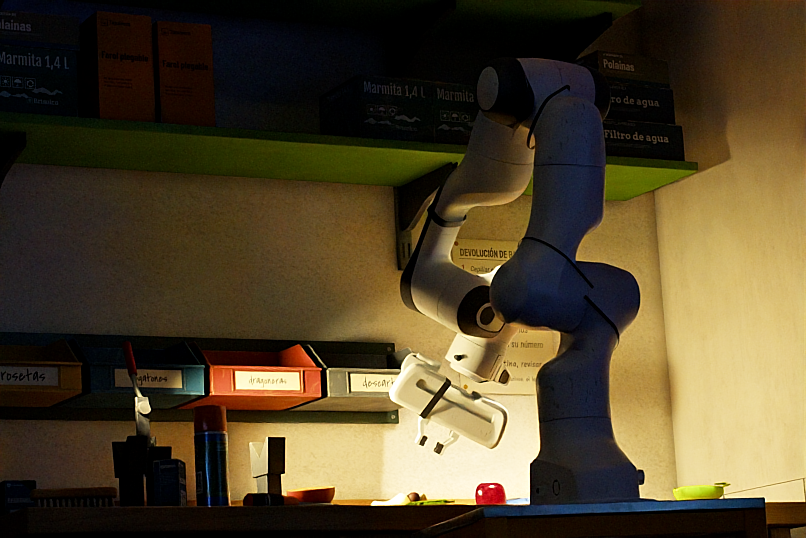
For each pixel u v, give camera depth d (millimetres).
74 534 3520
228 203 4367
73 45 4010
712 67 4658
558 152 3612
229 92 4414
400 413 4445
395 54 4564
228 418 4266
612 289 3631
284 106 4462
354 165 4337
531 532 3357
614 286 3635
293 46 4498
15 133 3977
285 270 4394
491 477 4508
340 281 4443
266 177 4387
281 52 4483
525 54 4742
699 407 4649
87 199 4237
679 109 4752
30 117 3925
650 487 4672
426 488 4439
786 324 4416
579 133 3614
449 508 3812
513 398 4567
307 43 4513
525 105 3652
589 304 3606
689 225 4705
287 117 4461
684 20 4750
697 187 4686
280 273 4387
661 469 4692
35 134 3991
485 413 3988
